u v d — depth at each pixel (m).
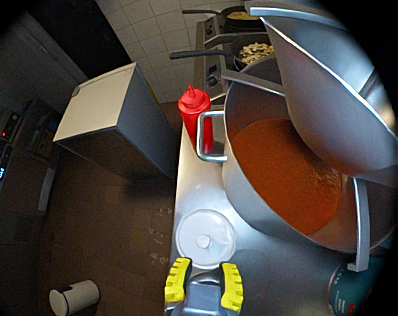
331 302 0.165
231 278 0.134
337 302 0.148
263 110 0.284
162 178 1.267
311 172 0.253
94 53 2.645
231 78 0.165
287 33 0.095
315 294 0.198
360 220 0.080
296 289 0.217
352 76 0.099
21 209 1.319
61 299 0.844
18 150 1.281
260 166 0.290
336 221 0.190
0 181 1.085
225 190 0.305
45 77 1.249
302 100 0.073
